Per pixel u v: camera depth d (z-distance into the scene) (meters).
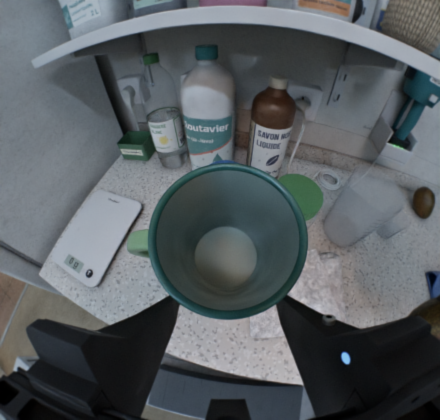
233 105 0.321
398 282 0.289
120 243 0.350
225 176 0.120
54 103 0.295
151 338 0.070
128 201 0.411
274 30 0.288
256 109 0.311
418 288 0.272
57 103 0.302
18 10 0.128
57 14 0.199
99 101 0.423
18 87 0.201
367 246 0.348
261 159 0.385
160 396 0.559
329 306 0.252
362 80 0.305
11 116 0.208
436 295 0.245
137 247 0.111
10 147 0.224
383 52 0.113
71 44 0.172
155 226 0.098
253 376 0.222
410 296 0.266
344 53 0.269
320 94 0.338
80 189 0.441
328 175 0.481
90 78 0.365
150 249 0.092
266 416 0.502
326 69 0.319
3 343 0.682
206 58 0.256
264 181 0.112
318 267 0.295
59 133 0.334
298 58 0.322
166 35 0.339
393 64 0.134
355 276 0.311
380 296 0.279
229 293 0.142
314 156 0.497
